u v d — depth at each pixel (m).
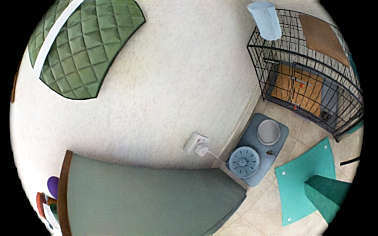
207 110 0.430
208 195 0.359
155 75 0.261
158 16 0.187
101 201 0.132
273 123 0.568
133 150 0.309
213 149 0.598
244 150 0.568
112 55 0.132
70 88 0.118
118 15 0.104
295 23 0.225
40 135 0.096
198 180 0.439
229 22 0.304
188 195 0.312
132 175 0.267
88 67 0.118
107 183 0.185
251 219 0.426
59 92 0.108
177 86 0.312
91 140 0.217
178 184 0.347
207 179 0.486
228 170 0.685
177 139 0.400
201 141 0.434
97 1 0.060
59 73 0.089
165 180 0.333
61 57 0.076
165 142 0.372
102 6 0.074
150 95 0.276
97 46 0.109
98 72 0.133
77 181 0.125
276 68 0.609
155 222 0.161
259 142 0.608
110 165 0.244
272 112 0.602
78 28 0.070
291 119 0.495
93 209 0.102
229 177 0.642
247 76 0.516
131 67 0.217
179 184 0.350
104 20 0.093
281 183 0.409
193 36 0.265
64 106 0.144
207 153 0.577
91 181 0.156
